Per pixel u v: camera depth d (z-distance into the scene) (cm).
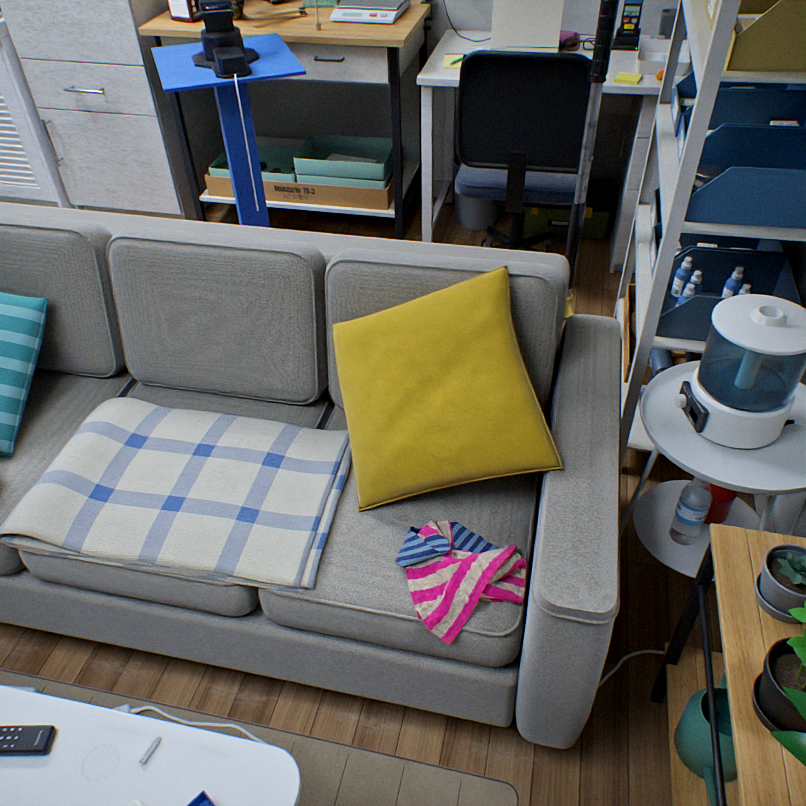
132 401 173.4
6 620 170.0
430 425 140.9
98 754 118.7
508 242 293.7
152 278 165.7
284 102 341.5
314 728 161.7
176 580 143.6
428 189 291.0
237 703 166.5
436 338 143.6
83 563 147.5
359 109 335.3
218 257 160.6
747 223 164.4
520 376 139.4
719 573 123.6
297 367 168.7
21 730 120.1
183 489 154.1
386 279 153.6
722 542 128.3
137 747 119.3
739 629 115.8
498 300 142.7
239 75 225.2
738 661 111.8
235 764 116.7
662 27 277.9
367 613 136.3
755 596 119.7
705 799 134.1
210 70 231.1
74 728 122.0
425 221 300.3
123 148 313.5
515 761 155.3
